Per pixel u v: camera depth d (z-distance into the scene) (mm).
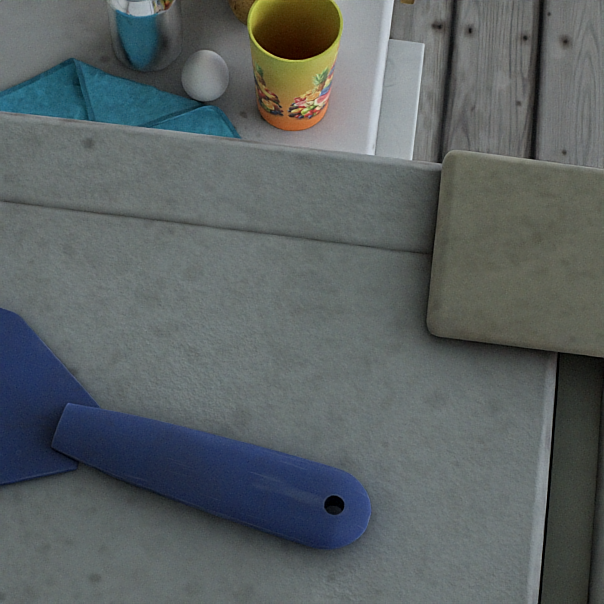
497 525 532
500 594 522
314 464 530
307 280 570
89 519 531
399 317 564
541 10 2515
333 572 524
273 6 1358
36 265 570
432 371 556
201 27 1473
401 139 1439
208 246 575
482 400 551
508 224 567
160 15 1366
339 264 573
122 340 559
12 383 547
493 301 554
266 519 521
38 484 535
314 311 565
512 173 576
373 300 567
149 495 535
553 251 563
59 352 556
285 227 578
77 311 563
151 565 524
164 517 532
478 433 546
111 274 569
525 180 575
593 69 2471
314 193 584
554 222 568
